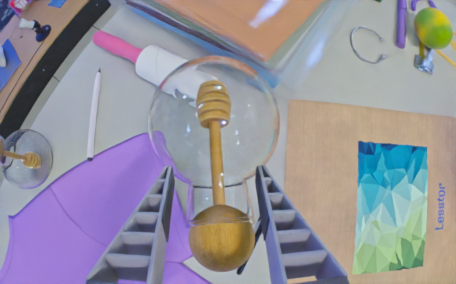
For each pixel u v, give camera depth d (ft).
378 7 1.196
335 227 1.008
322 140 1.084
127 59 1.254
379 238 0.969
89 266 1.060
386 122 1.069
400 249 0.946
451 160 0.941
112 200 1.108
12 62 4.015
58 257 1.080
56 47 4.246
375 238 0.971
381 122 1.071
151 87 1.208
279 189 0.465
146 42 1.263
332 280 0.306
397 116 1.067
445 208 0.949
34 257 1.089
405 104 1.081
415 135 1.035
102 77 1.250
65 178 1.158
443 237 0.923
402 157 1.025
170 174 0.504
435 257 0.910
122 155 1.145
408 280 0.885
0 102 3.901
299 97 1.134
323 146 1.079
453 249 0.901
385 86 1.107
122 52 1.147
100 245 1.075
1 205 1.181
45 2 4.310
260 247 1.032
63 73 4.577
